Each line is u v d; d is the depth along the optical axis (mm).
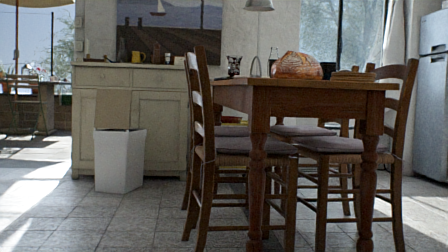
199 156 2162
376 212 3055
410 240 2492
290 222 2020
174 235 2434
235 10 4179
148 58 4106
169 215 2810
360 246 1917
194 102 2167
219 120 3376
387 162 2195
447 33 3857
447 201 3447
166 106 3773
